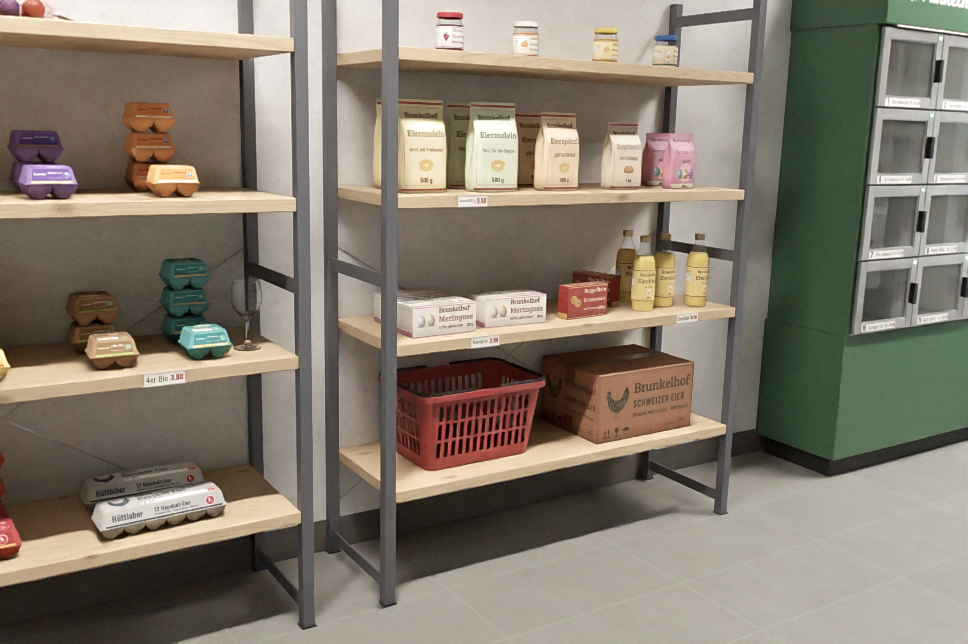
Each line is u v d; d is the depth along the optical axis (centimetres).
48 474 239.6
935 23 333.6
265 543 275.3
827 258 347.4
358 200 253.5
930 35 335.0
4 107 219.6
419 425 262.1
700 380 362.0
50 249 230.4
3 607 239.2
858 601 263.5
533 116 281.9
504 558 284.4
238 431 265.0
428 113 246.0
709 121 340.1
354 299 276.9
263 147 254.2
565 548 292.3
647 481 350.3
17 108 221.1
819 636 244.5
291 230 262.7
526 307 269.6
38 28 185.2
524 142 277.9
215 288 254.1
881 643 241.8
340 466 284.5
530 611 253.4
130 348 210.6
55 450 239.5
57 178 196.5
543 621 248.4
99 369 209.8
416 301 256.0
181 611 248.9
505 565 279.8
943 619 254.8
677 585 270.1
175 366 215.0
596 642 238.9
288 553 279.9
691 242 346.2
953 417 392.4
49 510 232.4
